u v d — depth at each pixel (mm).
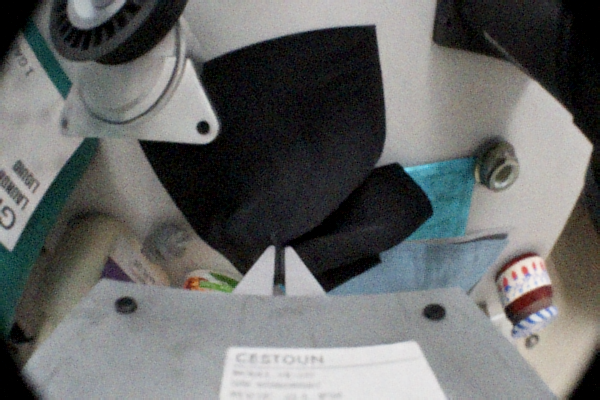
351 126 175
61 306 169
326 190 174
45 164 124
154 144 176
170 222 249
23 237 105
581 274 956
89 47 78
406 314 68
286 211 166
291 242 214
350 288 305
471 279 307
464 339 56
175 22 90
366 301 74
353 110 168
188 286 294
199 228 233
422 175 198
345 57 145
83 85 99
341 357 53
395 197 212
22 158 107
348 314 69
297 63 149
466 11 106
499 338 54
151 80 98
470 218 236
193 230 256
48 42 121
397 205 217
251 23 134
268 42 140
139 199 229
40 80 119
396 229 215
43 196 123
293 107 169
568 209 224
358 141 177
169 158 186
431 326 62
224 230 204
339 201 172
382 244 210
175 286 339
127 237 257
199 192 215
